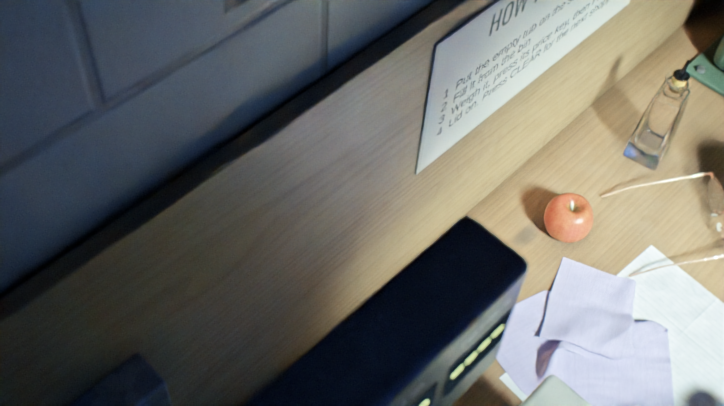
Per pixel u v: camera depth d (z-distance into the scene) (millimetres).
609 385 1045
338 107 758
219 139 694
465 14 833
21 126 531
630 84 1358
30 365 646
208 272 760
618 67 1316
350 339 541
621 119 1312
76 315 651
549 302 1104
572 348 1054
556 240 1172
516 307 1105
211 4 593
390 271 1102
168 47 586
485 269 577
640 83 1360
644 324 1079
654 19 1307
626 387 1045
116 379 732
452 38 836
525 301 1110
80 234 635
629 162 1261
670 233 1188
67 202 604
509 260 582
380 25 773
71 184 596
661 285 1136
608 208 1209
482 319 569
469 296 563
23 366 640
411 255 1125
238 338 885
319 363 530
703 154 1277
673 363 1069
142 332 737
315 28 701
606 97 1338
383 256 1052
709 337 1093
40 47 506
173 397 855
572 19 1044
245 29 636
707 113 1328
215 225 722
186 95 630
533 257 1153
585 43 1139
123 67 566
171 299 740
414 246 1113
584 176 1241
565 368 1055
